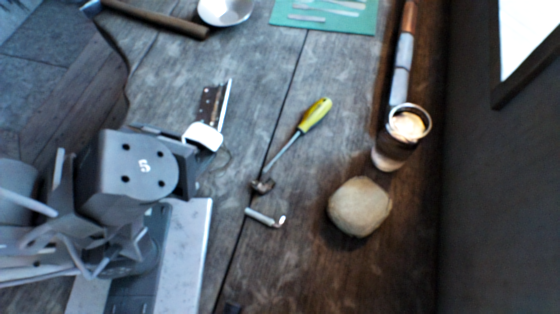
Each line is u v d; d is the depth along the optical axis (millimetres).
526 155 348
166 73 709
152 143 258
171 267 498
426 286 488
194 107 662
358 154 597
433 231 525
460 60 627
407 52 646
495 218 378
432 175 572
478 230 410
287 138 620
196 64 719
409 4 709
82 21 1986
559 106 315
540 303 281
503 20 469
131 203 231
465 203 462
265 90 677
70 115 1650
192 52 736
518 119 379
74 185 244
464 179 484
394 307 476
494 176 402
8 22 1919
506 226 353
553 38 332
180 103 669
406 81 616
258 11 794
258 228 539
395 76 617
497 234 367
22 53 1871
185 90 684
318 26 754
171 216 536
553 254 279
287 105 656
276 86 681
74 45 1890
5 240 220
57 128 1618
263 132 627
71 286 507
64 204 217
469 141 498
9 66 1826
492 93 435
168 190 248
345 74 690
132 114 660
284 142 616
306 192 566
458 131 551
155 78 703
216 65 715
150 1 826
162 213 539
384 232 528
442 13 765
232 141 621
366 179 532
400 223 534
